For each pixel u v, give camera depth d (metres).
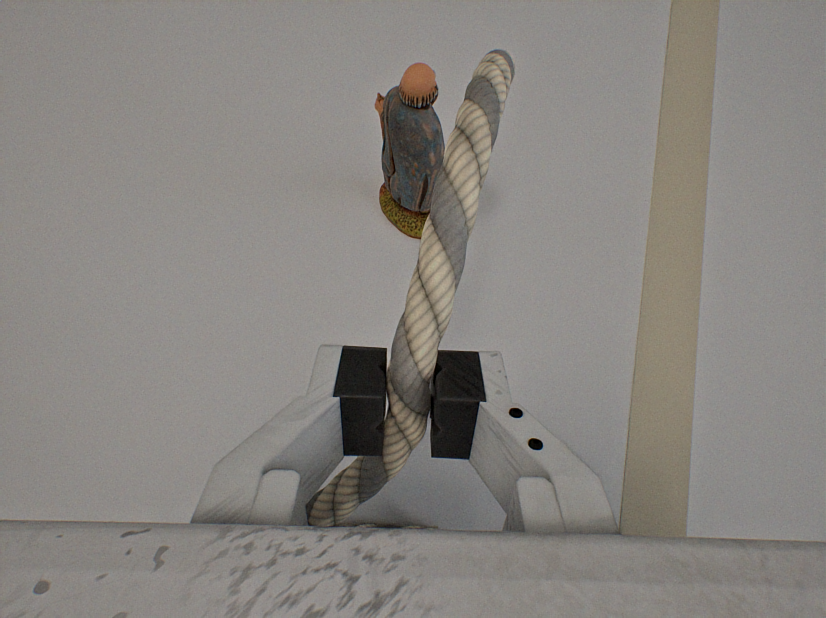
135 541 0.056
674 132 0.279
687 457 0.228
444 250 0.089
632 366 0.240
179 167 0.272
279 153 0.275
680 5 0.307
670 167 0.273
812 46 0.298
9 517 0.219
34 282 0.252
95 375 0.238
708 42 0.298
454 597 0.052
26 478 0.224
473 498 0.222
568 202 0.267
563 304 0.249
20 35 0.298
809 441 0.230
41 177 0.270
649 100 0.286
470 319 0.247
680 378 0.238
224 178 0.270
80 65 0.292
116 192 0.267
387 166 0.216
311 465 0.087
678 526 0.219
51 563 0.053
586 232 0.261
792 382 0.238
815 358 0.242
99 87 0.287
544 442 0.080
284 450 0.077
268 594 0.051
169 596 0.051
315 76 0.290
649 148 0.277
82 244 0.258
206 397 0.235
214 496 0.069
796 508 0.222
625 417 0.233
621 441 0.230
